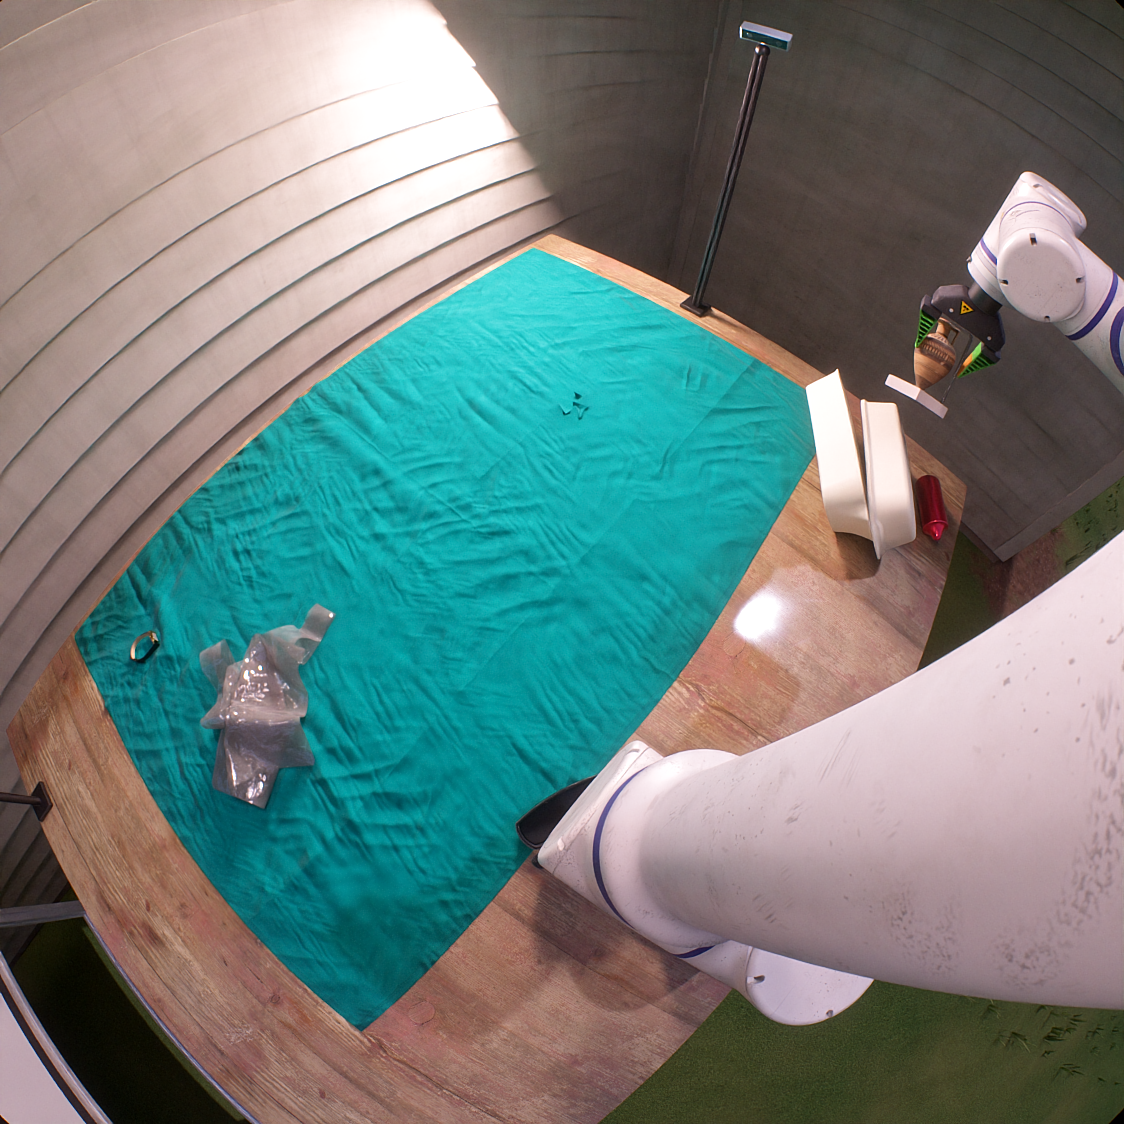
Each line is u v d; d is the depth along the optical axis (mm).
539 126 974
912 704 111
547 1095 416
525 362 965
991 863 59
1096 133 450
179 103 379
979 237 1029
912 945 75
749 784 186
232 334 799
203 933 481
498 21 640
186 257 601
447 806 614
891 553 811
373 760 634
